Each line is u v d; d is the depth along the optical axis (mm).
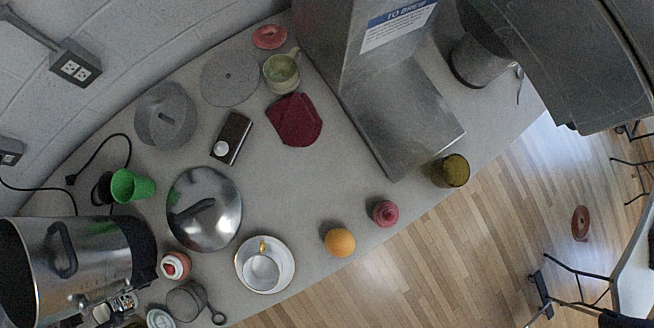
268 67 595
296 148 588
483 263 1378
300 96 580
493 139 593
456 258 1389
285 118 584
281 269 499
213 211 521
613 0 52
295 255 547
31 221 240
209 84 609
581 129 106
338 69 475
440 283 1364
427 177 576
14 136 375
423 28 461
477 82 577
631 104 66
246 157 585
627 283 628
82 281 282
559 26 89
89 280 299
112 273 361
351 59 434
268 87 584
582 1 68
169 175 577
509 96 615
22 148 402
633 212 1394
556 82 110
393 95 573
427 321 1321
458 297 1344
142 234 498
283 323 1328
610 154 1502
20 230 205
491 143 591
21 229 208
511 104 611
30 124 399
